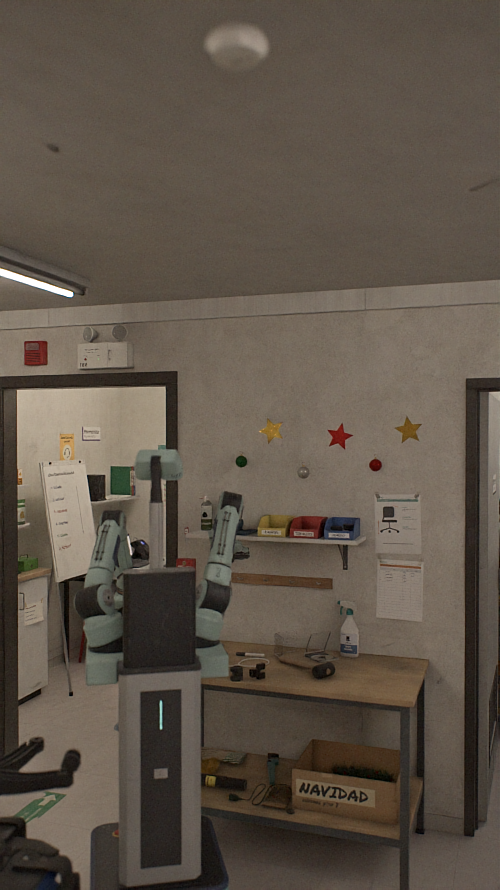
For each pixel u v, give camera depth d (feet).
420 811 11.684
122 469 22.607
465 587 11.472
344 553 12.085
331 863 10.774
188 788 8.769
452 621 11.578
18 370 14.013
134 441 23.148
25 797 12.751
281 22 4.271
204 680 10.698
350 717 12.105
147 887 8.682
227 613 12.754
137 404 23.099
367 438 11.958
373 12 4.171
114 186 7.055
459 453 11.512
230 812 10.718
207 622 9.504
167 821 8.719
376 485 11.922
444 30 4.355
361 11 4.161
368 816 10.341
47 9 4.142
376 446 11.914
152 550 9.235
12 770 7.753
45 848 7.294
